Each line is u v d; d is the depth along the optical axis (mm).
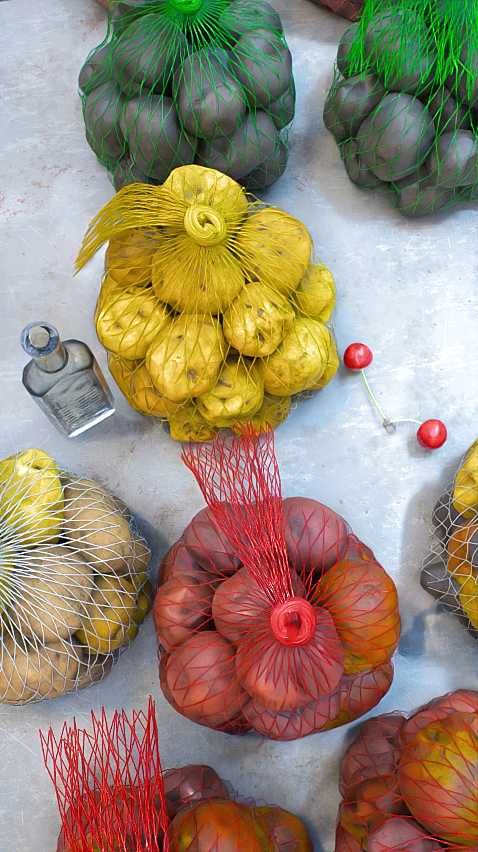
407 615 578
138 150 582
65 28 714
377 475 605
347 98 605
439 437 586
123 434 613
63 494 488
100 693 562
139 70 562
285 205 666
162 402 535
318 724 473
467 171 600
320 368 539
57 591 450
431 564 572
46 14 718
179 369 500
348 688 485
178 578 507
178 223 465
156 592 543
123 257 519
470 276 650
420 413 618
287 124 634
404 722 502
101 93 589
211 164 598
